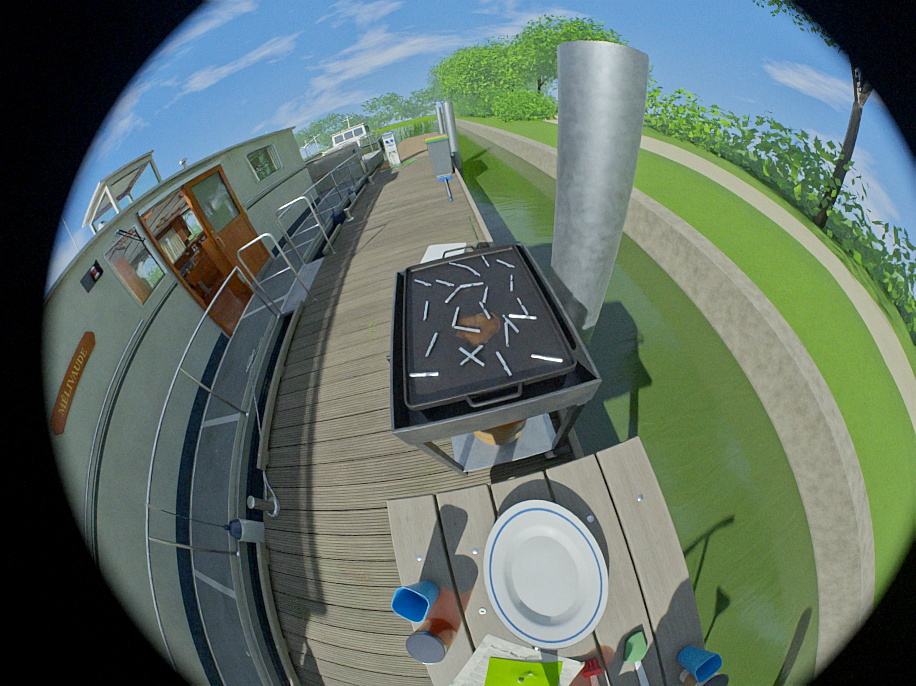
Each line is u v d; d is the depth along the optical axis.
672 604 0.264
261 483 1.278
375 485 1.129
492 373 0.582
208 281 3.256
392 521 0.436
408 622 0.690
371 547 0.927
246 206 2.179
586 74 0.376
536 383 0.679
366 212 3.355
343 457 1.219
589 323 1.195
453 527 0.430
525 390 0.669
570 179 0.677
